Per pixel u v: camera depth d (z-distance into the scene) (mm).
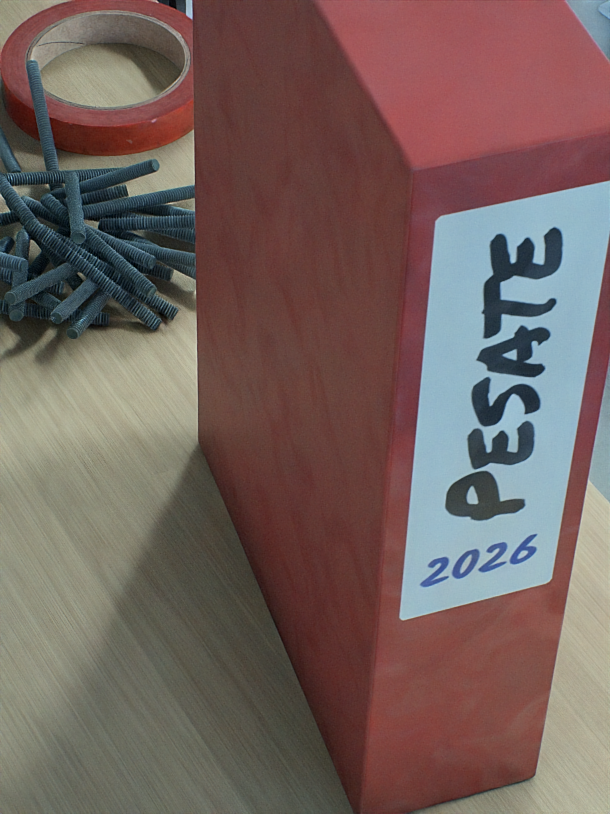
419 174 549
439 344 597
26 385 913
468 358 605
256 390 767
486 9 597
